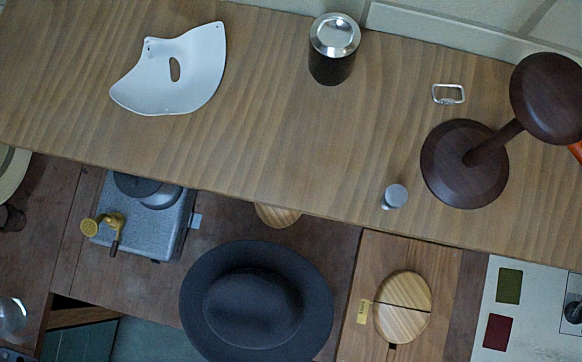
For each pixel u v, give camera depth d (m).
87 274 1.306
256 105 0.746
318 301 1.078
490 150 0.614
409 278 1.201
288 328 0.972
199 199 1.346
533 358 1.347
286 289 1.004
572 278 1.392
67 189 1.353
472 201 0.699
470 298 1.289
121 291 1.297
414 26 0.737
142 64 0.755
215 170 0.726
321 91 0.750
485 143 0.616
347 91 0.750
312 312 1.076
